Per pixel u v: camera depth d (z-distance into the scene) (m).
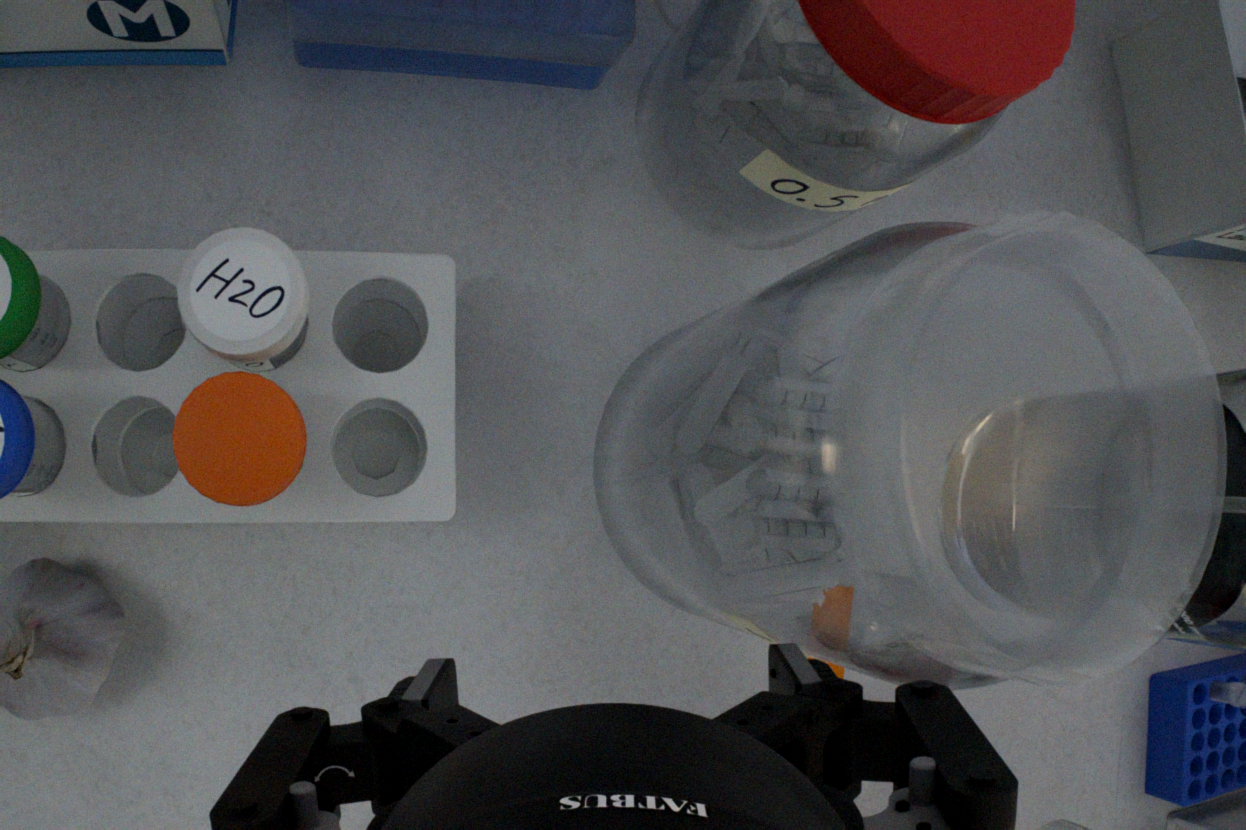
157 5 0.290
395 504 0.283
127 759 0.320
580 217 0.378
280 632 0.339
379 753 0.191
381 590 0.350
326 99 0.354
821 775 0.178
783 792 0.105
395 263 0.287
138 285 0.299
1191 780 0.418
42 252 0.258
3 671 0.246
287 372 0.277
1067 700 0.430
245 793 0.151
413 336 0.353
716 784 0.098
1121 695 0.440
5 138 0.319
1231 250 0.451
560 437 0.371
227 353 0.228
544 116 0.377
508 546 0.363
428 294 0.289
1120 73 0.460
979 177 0.432
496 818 0.091
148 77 0.336
